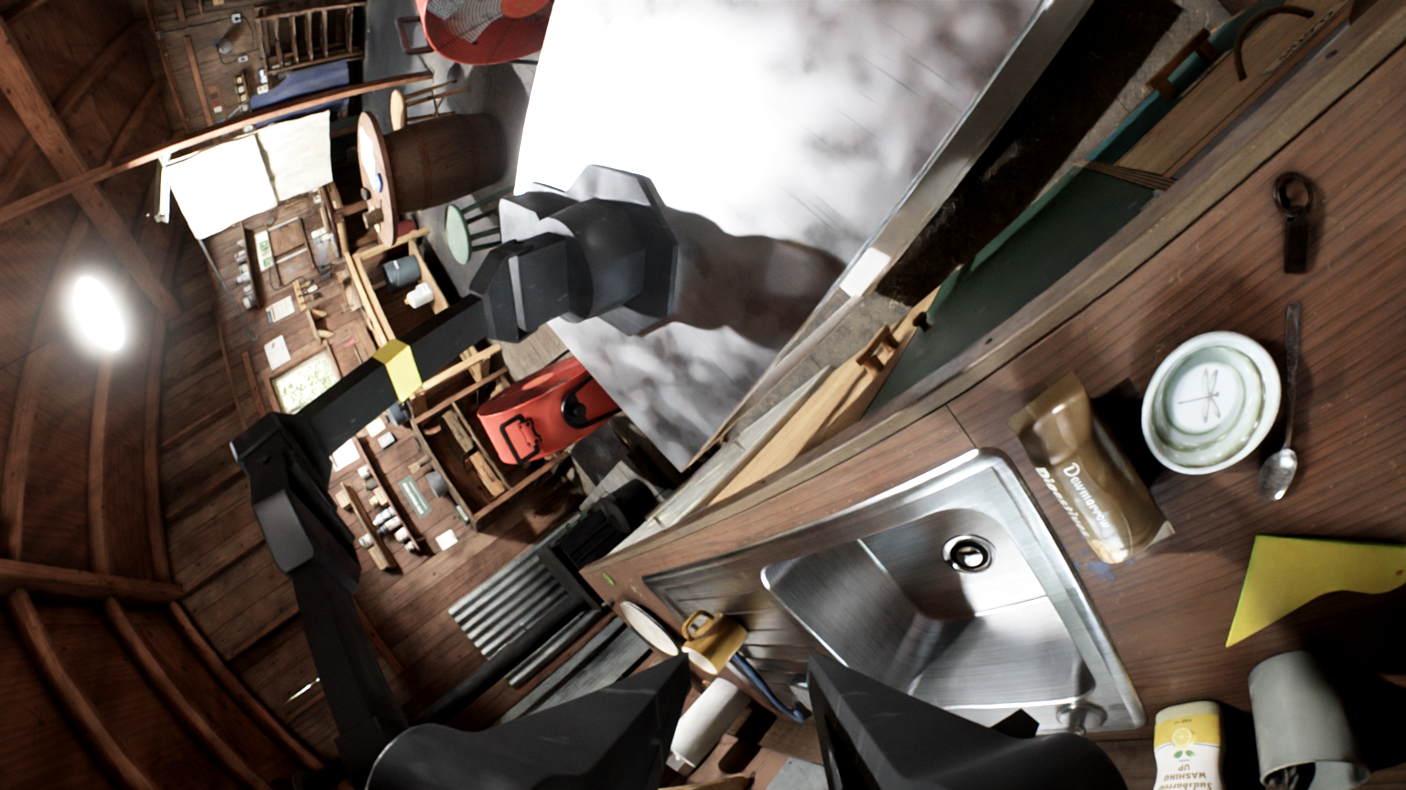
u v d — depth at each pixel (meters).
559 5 0.379
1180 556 0.178
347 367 2.927
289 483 0.174
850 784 0.052
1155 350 0.166
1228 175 0.101
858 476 0.370
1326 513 0.087
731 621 0.671
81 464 0.867
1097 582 0.237
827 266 0.352
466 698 1.653
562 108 0.457
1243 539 0.137
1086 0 0.413
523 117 1.831
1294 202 0.077
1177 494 0.174
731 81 0.320
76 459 0.835
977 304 0.528
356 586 0.190
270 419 0.188
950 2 0.187
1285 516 0.111
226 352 2.284
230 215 1.649
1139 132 0.374
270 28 2.183
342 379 0.265
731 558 0.568
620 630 2.472
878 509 0.365
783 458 0.746
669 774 0.858
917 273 1.089
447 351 0.350
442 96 1.932
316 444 0.234
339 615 0.148
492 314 0.382
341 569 0.178
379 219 1.677
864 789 0.050
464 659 2.357
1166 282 0.149
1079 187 0.481
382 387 0.291
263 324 2.591
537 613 2.780
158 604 1.147
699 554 0.631
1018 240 0.602
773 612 0.588
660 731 0.068
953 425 0.289
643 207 0.439
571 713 0.055
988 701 0.382
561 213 0.437
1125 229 0.174
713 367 0.495
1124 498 0.168
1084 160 0.585
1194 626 0.173
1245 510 0.135
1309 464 0.096
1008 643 0.438
